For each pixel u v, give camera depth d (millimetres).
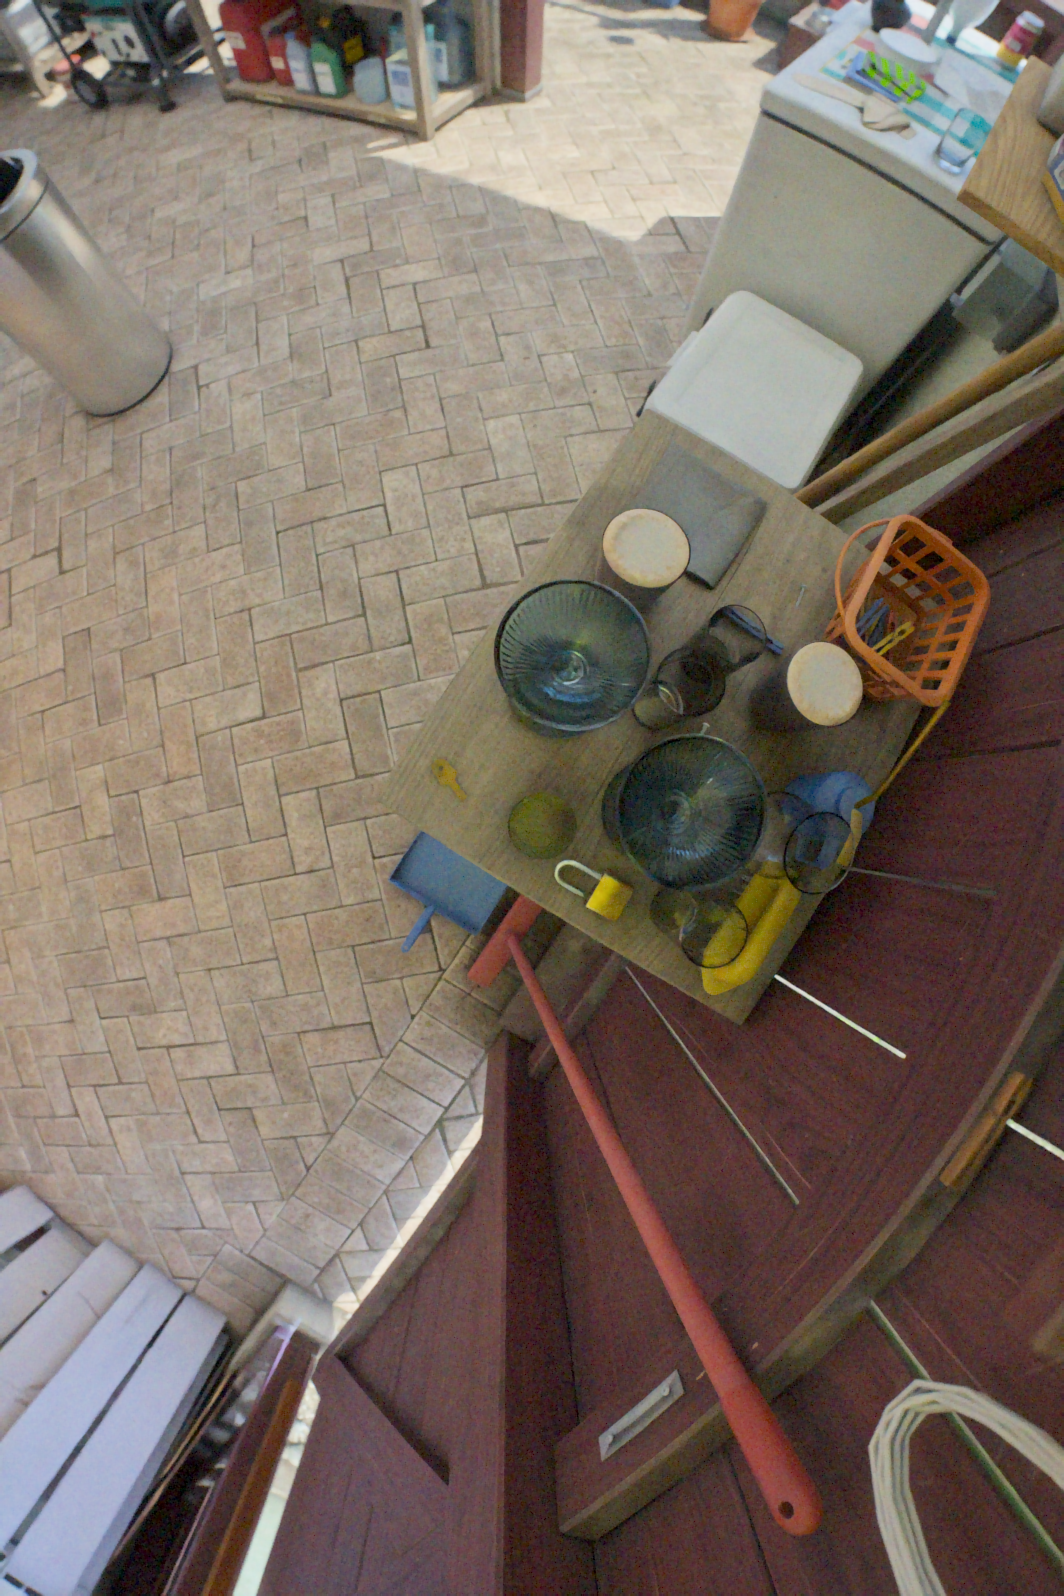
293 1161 1440
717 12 1480
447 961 1460
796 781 654
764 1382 278
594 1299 540
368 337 1526
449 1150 1446
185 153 1570
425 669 1485
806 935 672
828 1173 362
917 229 780
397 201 1546
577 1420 402
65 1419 845
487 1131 1015
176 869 1469
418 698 1482
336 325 1524
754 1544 200
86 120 1593
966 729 576
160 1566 834
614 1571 241
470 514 1502
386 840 1470
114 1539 669
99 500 1511
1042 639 505
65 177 1575
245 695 1484
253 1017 1456
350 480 1504
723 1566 199
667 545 557
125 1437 895
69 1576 545
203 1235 1430
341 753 1478
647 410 689
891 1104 352
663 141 1559
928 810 574
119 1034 1452
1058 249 371
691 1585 199
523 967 1121
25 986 1457
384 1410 699
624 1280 525
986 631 622
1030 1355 175
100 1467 791
